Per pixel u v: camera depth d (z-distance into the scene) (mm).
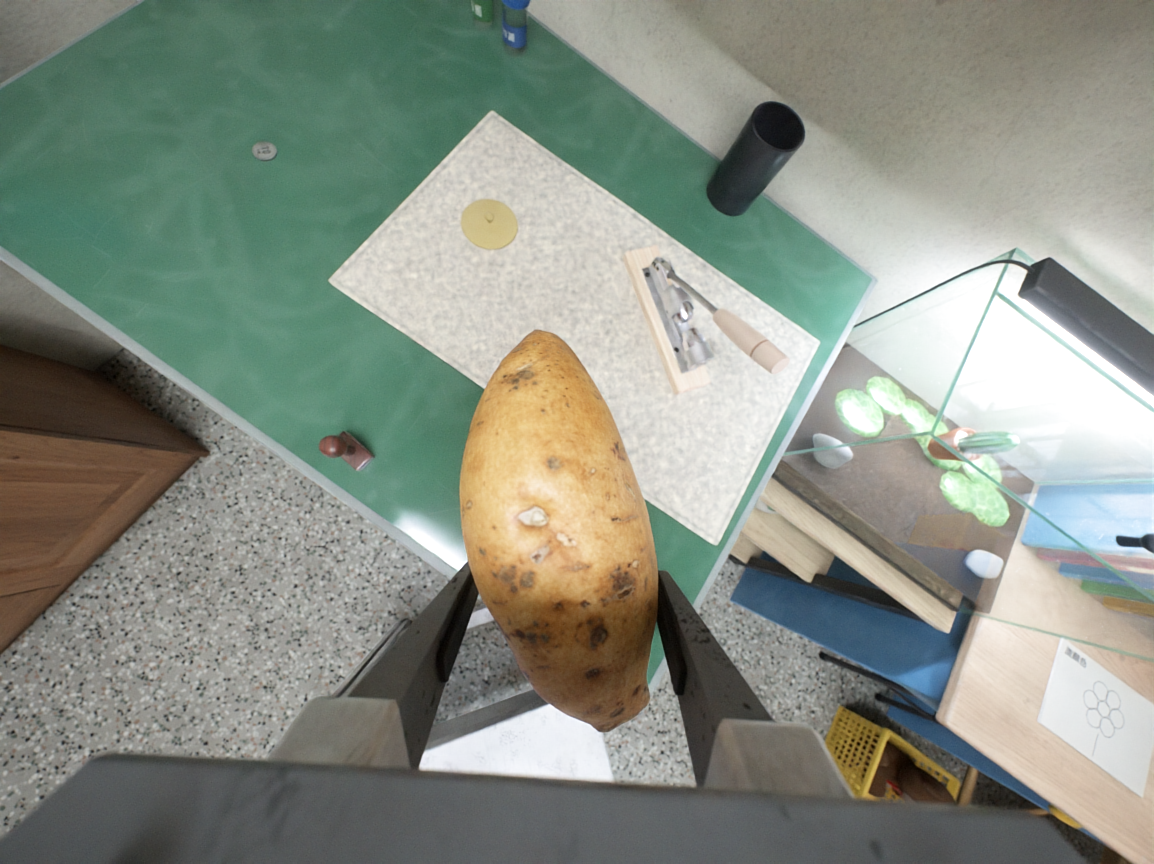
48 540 778
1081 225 395
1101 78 321
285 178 434
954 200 436
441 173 462
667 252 493
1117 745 603
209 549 987
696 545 433
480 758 434
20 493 680
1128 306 425
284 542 1017
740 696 69
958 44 348
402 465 399
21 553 749
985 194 418
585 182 493
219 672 945
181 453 921
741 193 487
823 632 843
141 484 881
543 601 81
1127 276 406
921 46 361
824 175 491
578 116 514
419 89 483
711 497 443
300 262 420
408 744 69
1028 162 381
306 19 475
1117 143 342
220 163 426
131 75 428
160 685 922
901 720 1151
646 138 526
